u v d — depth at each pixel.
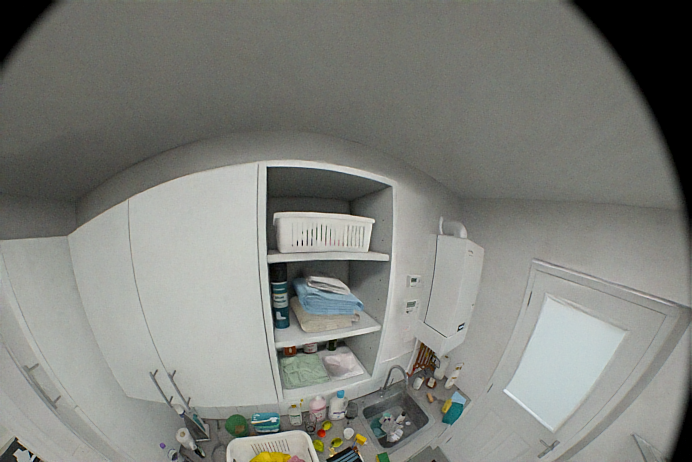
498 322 0.669
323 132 0.492
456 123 0.204
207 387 0.436
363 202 0.538
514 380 0.509
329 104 0.306
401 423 1.007
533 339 0.398
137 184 0.327
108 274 0.216
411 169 0.655
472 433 0.773
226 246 0.328
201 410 0.831
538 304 0.364
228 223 0.311
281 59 0.120
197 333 0.373
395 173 0.650
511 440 0.370
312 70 0.162
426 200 0.749
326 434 0.872
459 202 0.822
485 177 0.393
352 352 0.779
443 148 0.375
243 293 0.376
